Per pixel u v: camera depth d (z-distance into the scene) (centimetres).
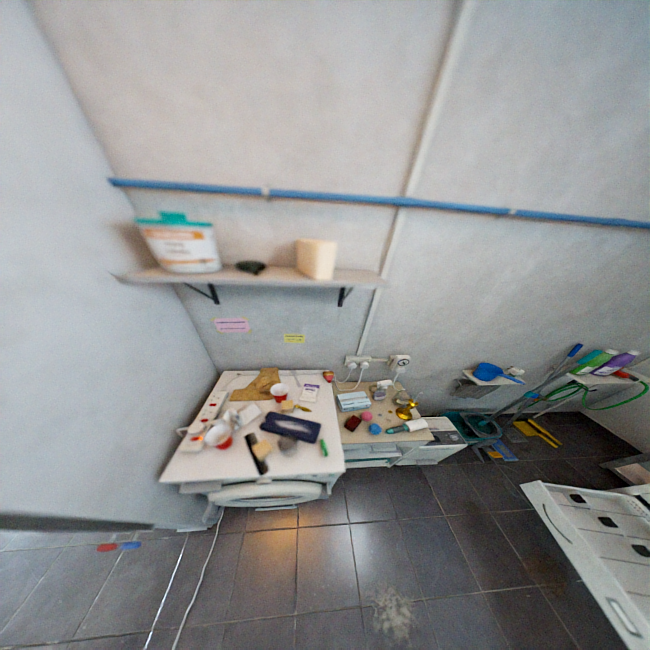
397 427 92.7
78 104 41.8
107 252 48.3
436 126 47.5
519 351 114.2
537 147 51.3
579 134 50.0
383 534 107.6
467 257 71.6
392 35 38.4
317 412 83.8
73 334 41.5
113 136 45.6
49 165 37.2
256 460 65.0
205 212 57.2
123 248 52.5
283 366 111.2
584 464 147.2
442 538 107.3
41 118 36.0
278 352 102.5
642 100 46.5
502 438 163.6
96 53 37.9
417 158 50.4
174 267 50.2
